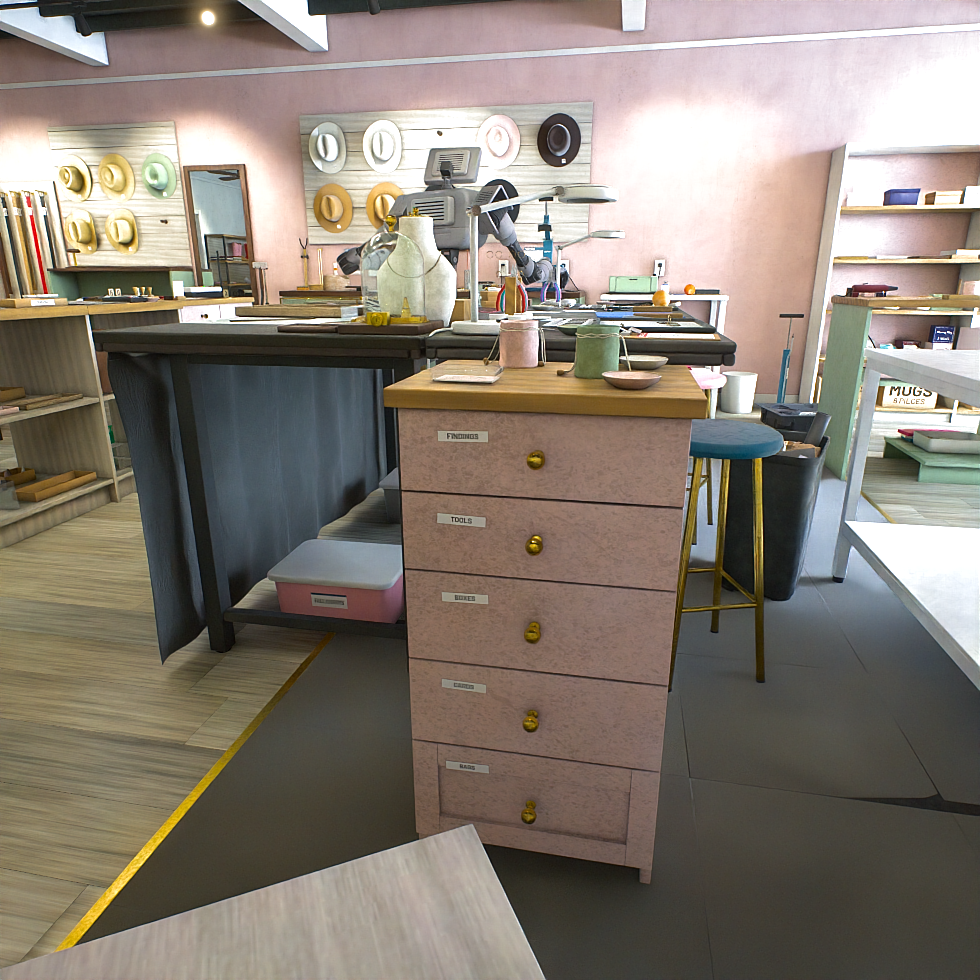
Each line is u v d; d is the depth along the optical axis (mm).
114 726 1568
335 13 4946
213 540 1776
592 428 926
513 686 1074
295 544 2494
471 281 1362
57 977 452
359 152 5460
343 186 5564
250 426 2116
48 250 6259
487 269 5556
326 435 2656
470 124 5237
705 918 1099
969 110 4618
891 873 1183
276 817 1304
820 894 1142
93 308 2910
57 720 1589
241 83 5500
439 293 1570
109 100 5753
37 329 2946
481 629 1054
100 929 1079
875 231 4926
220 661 1836
